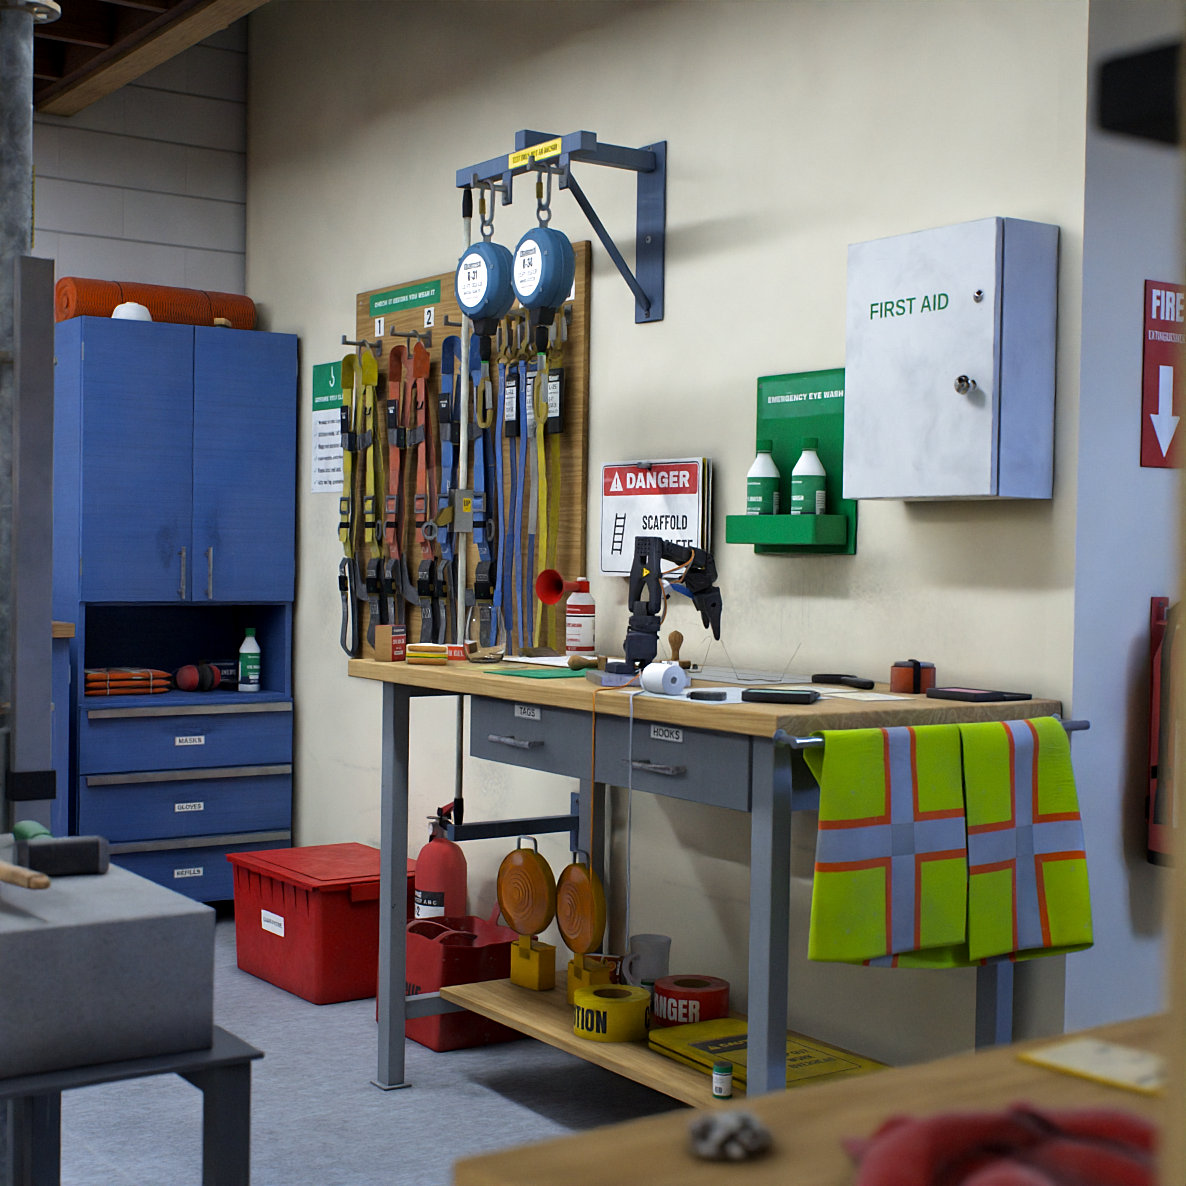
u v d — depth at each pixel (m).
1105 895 3.066
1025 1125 0.794
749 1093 2.792
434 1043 4.052
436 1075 3.874
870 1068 3.184
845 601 3.458
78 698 5.089
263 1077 3.839
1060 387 3.022
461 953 4.060
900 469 3.121
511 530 4.359
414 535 4.826
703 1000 3.520
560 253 3.541
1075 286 2.995
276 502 5.394
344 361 5.004
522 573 4.379
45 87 5.196
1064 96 3.014
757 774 2.775
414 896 4.579
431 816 4.470
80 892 1.990
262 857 4.767
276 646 5.499
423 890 4.446
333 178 5.265
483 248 3.743
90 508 5.072
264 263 5.665
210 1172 1.903
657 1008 3.565
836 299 3.478
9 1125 2.471
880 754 2.675
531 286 3.580
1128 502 3.068
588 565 4.179
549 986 3.832
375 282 5.049
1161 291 3.096
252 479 5.348
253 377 5.340
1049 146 3.041
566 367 4.220
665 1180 0.823
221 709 5.287
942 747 2.753
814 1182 0.824
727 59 3.754
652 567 3.292
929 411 3.063
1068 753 2.889
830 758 2.619
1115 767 3.070
